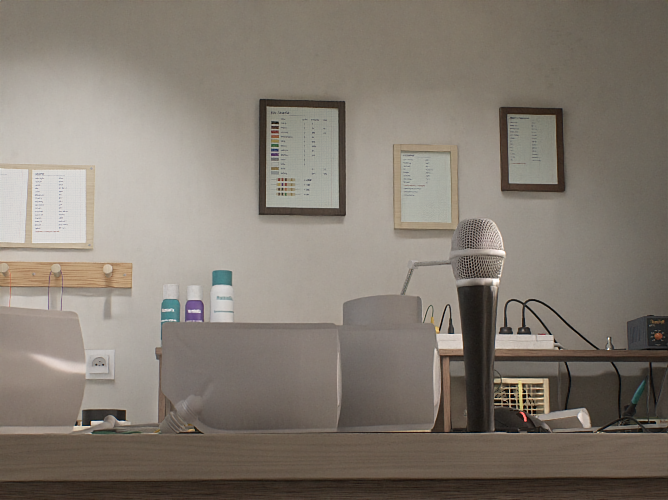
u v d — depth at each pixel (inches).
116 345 147.33
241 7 155.12
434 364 51.21
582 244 155.29
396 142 154.68
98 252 148.73
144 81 152.41
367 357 51.91
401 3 157.44
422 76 156.31
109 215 149.52
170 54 153.26
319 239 151.83
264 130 152.23
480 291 46.52
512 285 153.55
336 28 156.04
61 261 148.10
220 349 50.37
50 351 44.99
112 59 152.39
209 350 50.46
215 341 50.55
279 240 151.28
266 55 154.55
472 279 46.58
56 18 152.41
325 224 152.18
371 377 51.54
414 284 152.26
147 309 148.35
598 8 160.19
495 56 157.73
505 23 158.53
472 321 46.51
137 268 148.94
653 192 157.30
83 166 149.75
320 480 45.45
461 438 44.35
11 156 149.32
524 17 158.93
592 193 156.41
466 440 44.36
